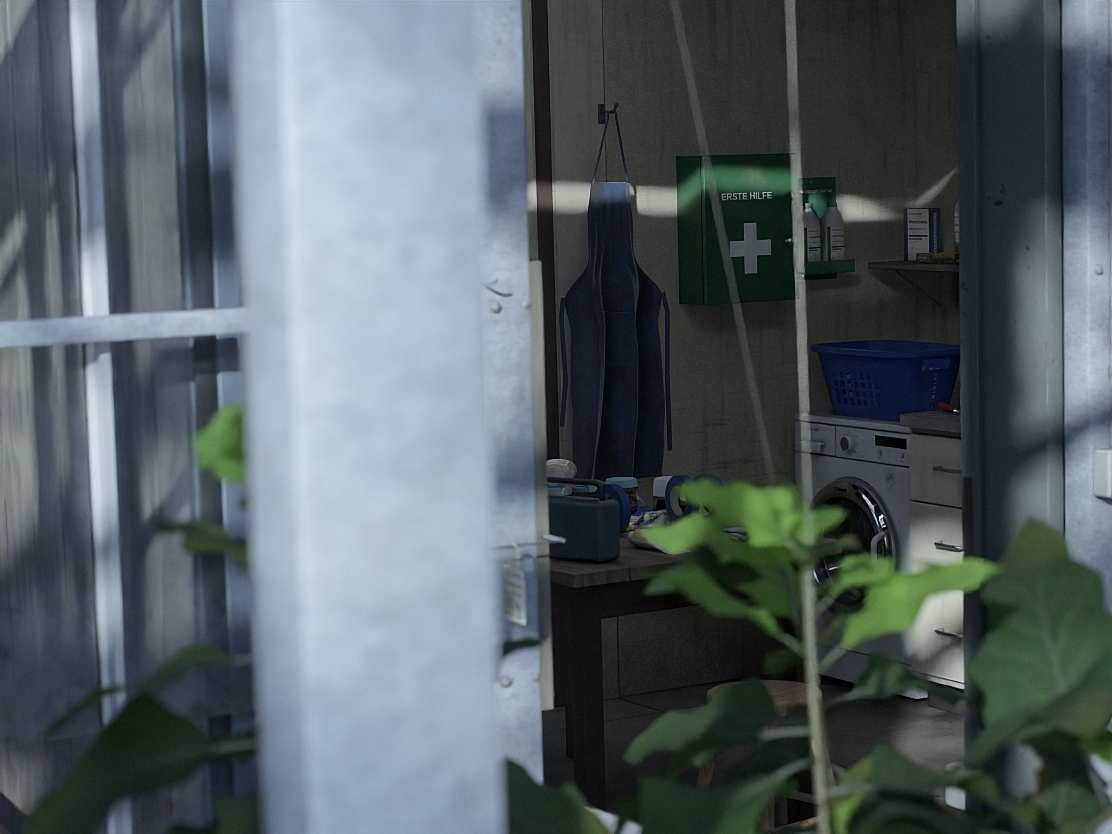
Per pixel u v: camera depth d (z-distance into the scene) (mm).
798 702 5738
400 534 1240
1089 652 2006
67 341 3238
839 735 7351
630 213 7748
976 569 1905
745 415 8118
